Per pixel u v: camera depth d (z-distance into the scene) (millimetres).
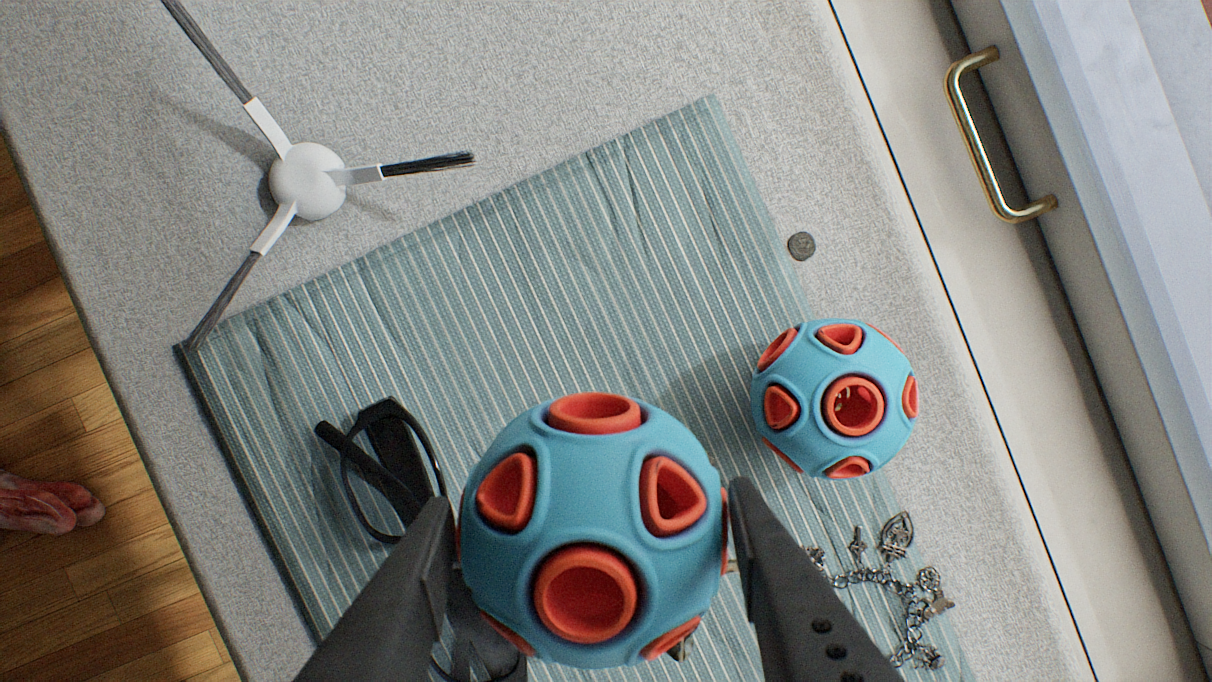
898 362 322
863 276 374
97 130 368
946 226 562
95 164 368
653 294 372
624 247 371
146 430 374
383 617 159
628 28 368
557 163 370
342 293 370
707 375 374
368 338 371
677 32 368
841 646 142
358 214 371
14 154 370
